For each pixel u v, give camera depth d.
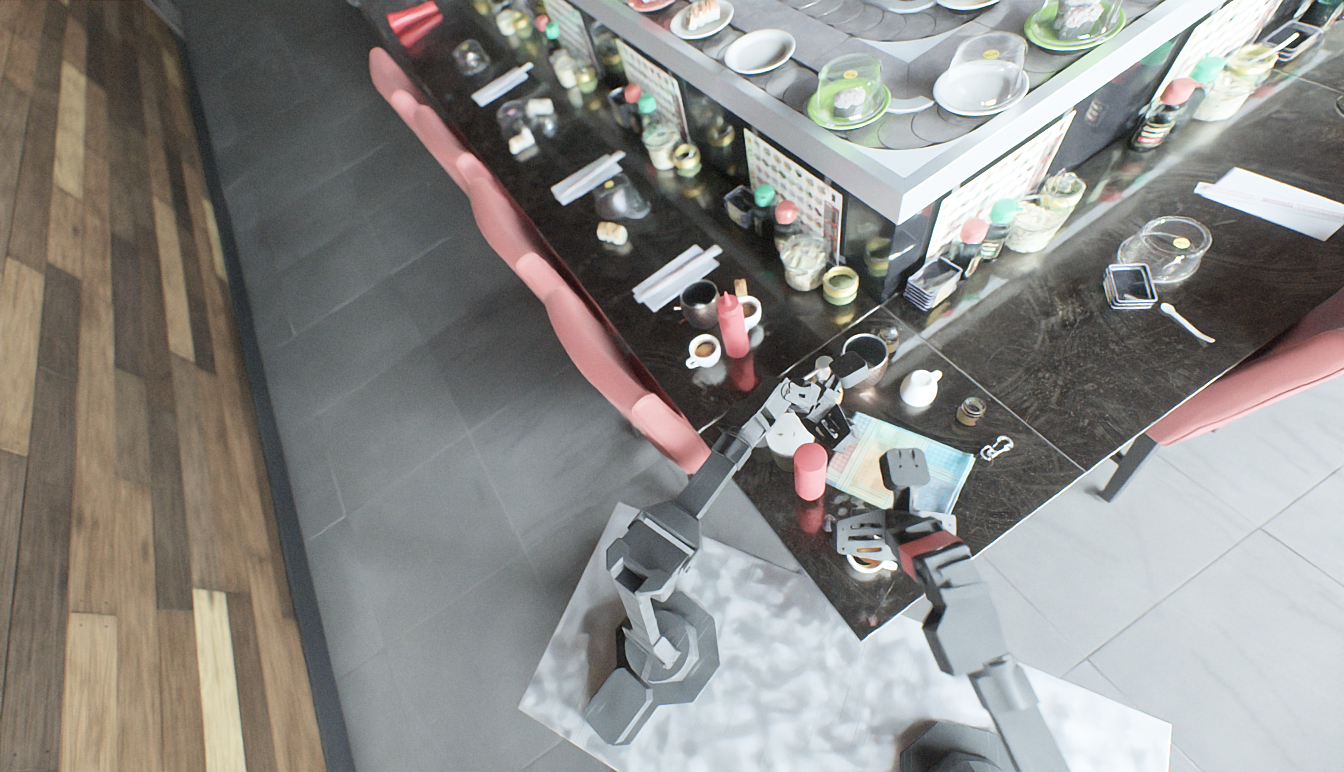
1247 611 1.364
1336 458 1.466
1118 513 1.525
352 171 3.366
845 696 0.932
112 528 1.513
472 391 2.303
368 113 3.660
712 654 1.005
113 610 1.382
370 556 2.050
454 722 1.697
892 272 1.126
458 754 1.650
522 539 1.931
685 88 1.382
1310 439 1.500
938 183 0.930
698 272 1.357
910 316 1.159
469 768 1.625
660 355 1.269
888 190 0.924
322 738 1.673
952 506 0.946
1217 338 0.989
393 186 3.176
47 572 1.310
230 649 1.595
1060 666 1.398
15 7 2.817
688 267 1.366
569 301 1.293
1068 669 1.393
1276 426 1.533
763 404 0.772
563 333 1.233
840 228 1.161
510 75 2.024
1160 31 0.965
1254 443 1.526
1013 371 1.051
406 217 3.000
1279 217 1.065
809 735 0.918
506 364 2.326
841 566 0.964
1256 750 1.248
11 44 2.574
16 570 1.261
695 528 0.712
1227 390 1.044
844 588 0.946
